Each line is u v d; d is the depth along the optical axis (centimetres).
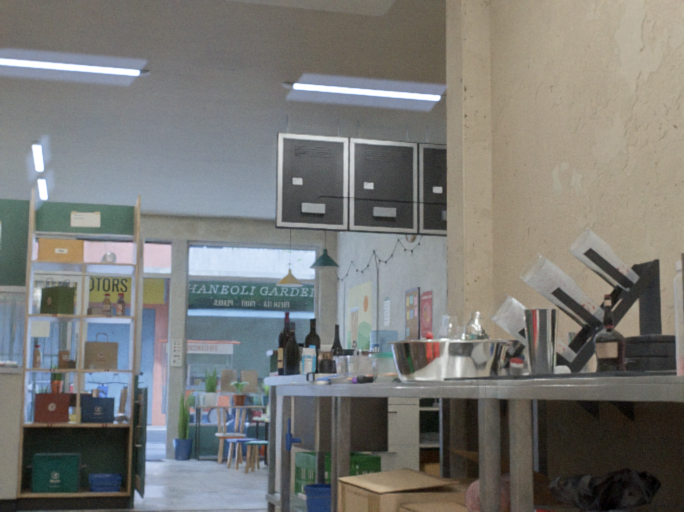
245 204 1167.5
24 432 698.2
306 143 788.3
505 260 458.0
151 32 612.9
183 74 693.1
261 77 698.3
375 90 723.5
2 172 1007.8
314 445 408.3
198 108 775.6
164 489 830.6
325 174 789.0
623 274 304.0
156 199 1141.8
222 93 736.3
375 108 771.6
